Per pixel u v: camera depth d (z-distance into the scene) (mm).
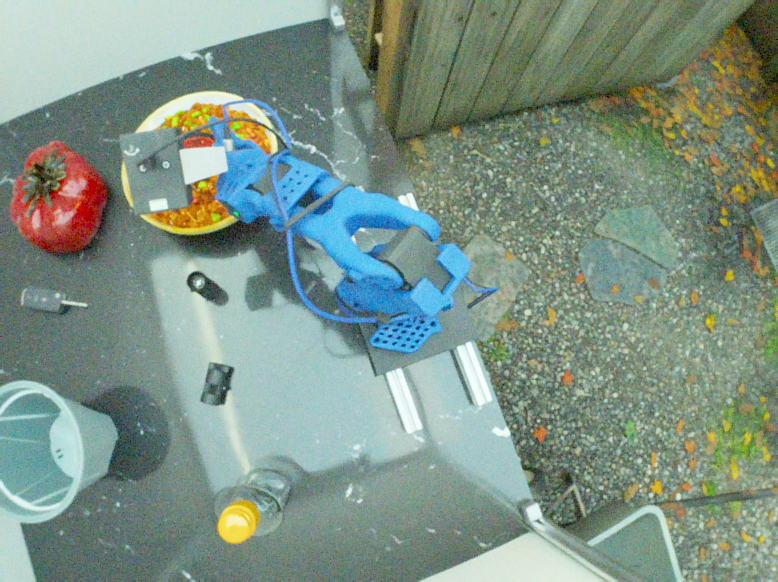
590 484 1261
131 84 584
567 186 1513
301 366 511
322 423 498
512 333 1357
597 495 1250
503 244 1427
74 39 486
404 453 498
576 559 369
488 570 431
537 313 1383
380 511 479
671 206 1547
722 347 1419
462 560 472
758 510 1273
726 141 1679
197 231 482
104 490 450
